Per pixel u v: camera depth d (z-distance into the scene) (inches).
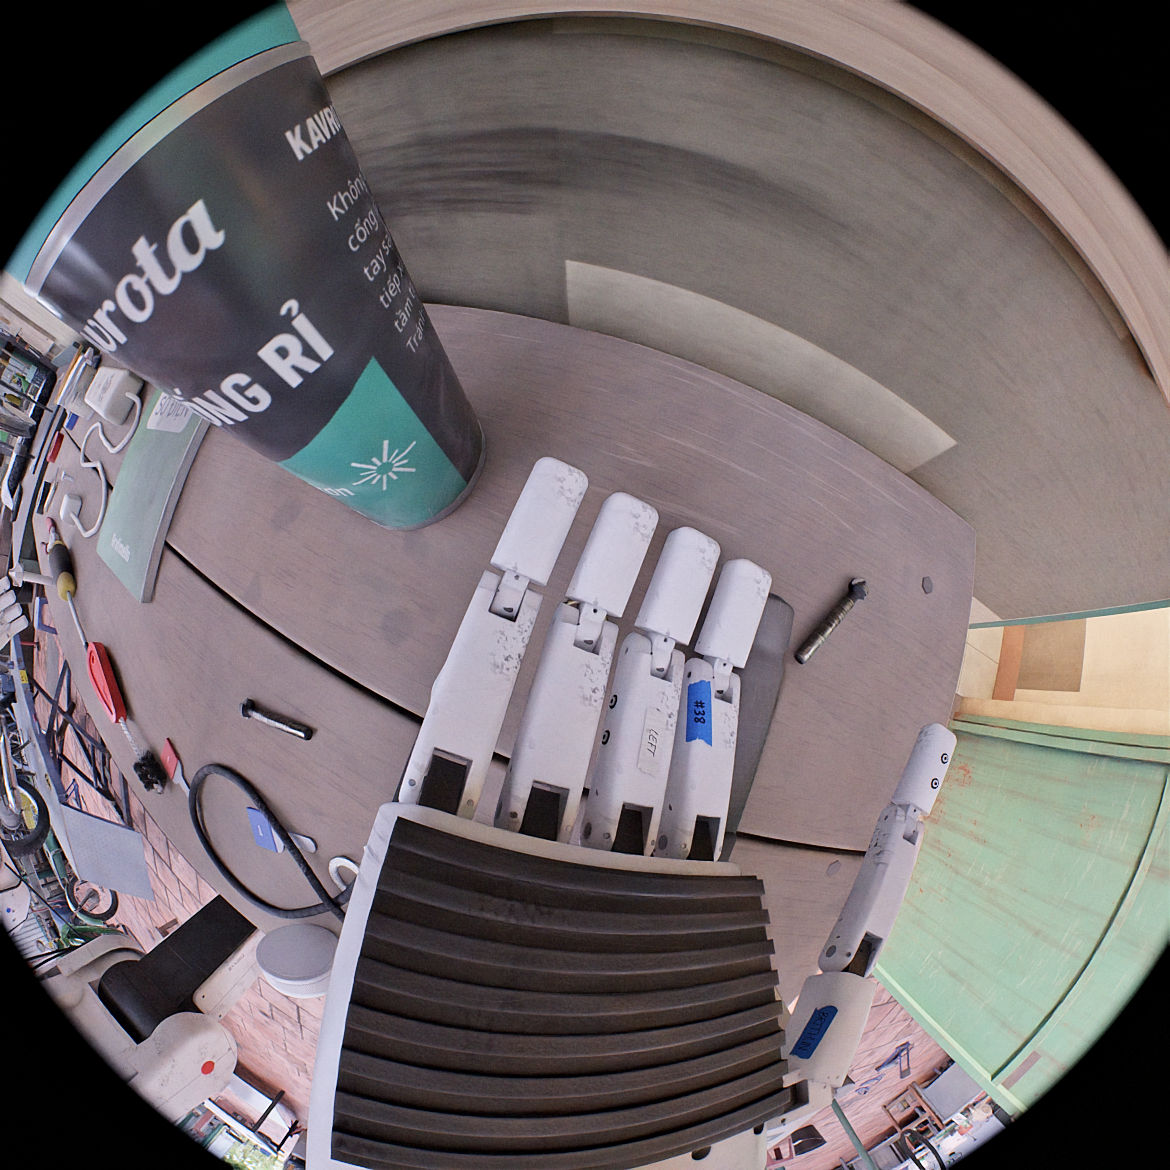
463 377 6.25
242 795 5.22
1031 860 14.57
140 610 5.64
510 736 5.54
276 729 5.44
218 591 5.87
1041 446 3.63
